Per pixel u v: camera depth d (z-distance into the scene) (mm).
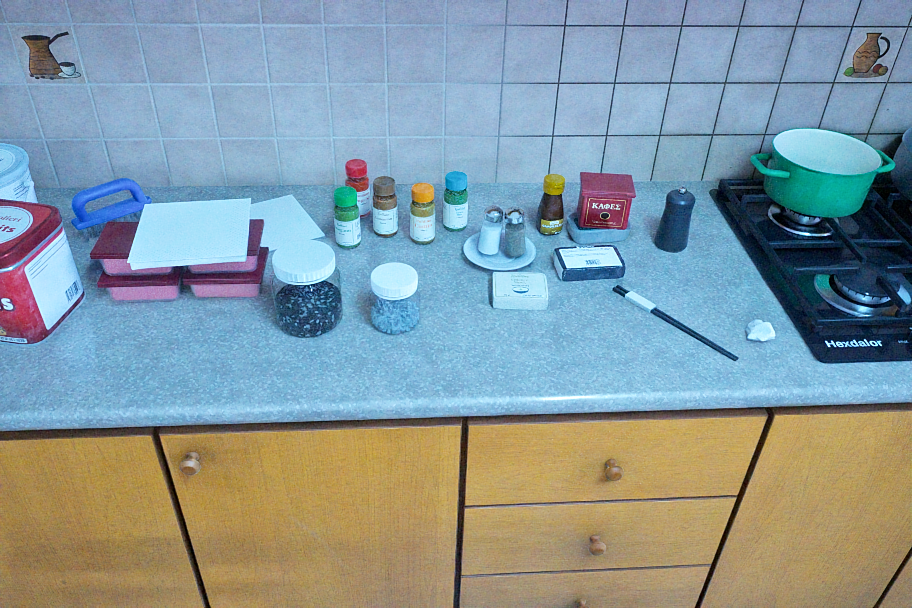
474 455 1167
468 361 1135
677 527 1312
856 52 1442
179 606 1353
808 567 1412
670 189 1556
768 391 1104
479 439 1146
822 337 1187
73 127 1430
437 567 1335
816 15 1397
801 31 1413
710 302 1263
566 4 1355
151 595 1328
